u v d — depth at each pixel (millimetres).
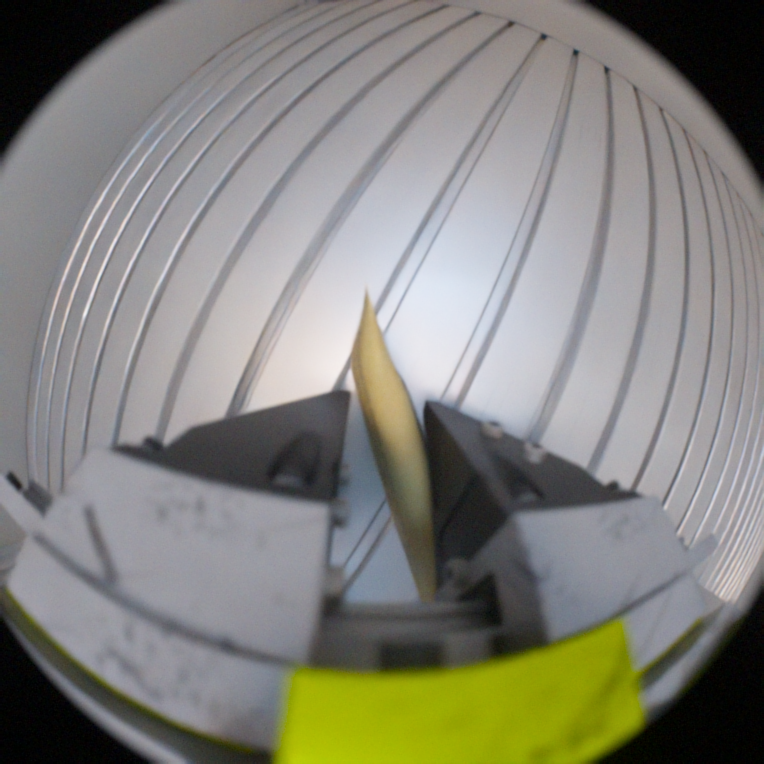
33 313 156
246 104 146
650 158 117
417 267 137
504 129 129
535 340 130
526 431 132
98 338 155
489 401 133
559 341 129
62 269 165
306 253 141
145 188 153
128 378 156
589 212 125
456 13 125
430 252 134
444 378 135
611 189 124
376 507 138
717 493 112
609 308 126
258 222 152
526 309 131
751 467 102
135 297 151
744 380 108
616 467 126
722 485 111
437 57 130
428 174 134
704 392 117
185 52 116
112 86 81
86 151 118
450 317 134
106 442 155
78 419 159
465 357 145
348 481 70
